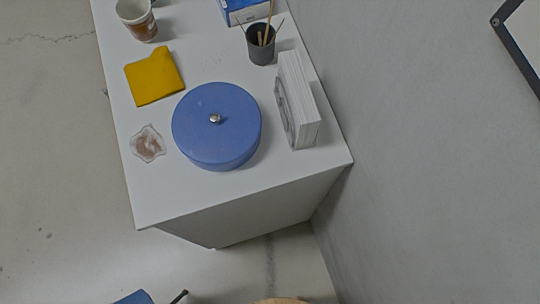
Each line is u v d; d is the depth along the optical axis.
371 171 0.636
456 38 0.322
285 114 0.679
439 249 0.475
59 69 1.776
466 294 0.442
